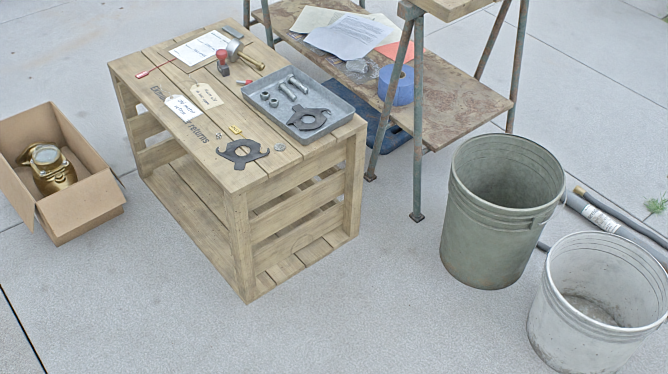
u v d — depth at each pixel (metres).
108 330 1.685
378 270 1.848
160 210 1.995
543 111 2.403
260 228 1.642
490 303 1.776
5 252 1.862
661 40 2.784
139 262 1.848
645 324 1.586
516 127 2.331
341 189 1.790
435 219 1.997
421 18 1.564
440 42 2.729
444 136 1.866
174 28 2.757
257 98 1.667
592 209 1.980
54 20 2.780
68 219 1.777
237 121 1.602
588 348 1.502
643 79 2.569
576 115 2.391
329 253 1.882
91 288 1.779
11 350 1.636
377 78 2.065
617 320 1.728
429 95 2.007
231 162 1.494
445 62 2.141
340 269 1.848
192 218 1.950
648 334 1.471
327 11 2.360
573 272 1.723
